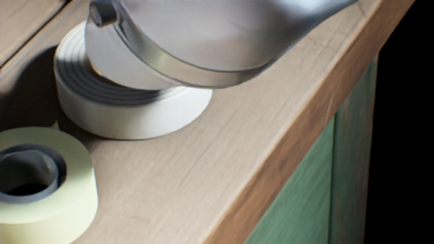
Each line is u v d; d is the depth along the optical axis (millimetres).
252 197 540
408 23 975
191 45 418
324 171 691
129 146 547
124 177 533
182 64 437
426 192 892
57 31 608
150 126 545
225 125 556
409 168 886
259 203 551
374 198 937
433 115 909
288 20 385
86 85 548
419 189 893
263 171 542
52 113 564
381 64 953
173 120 548
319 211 706
